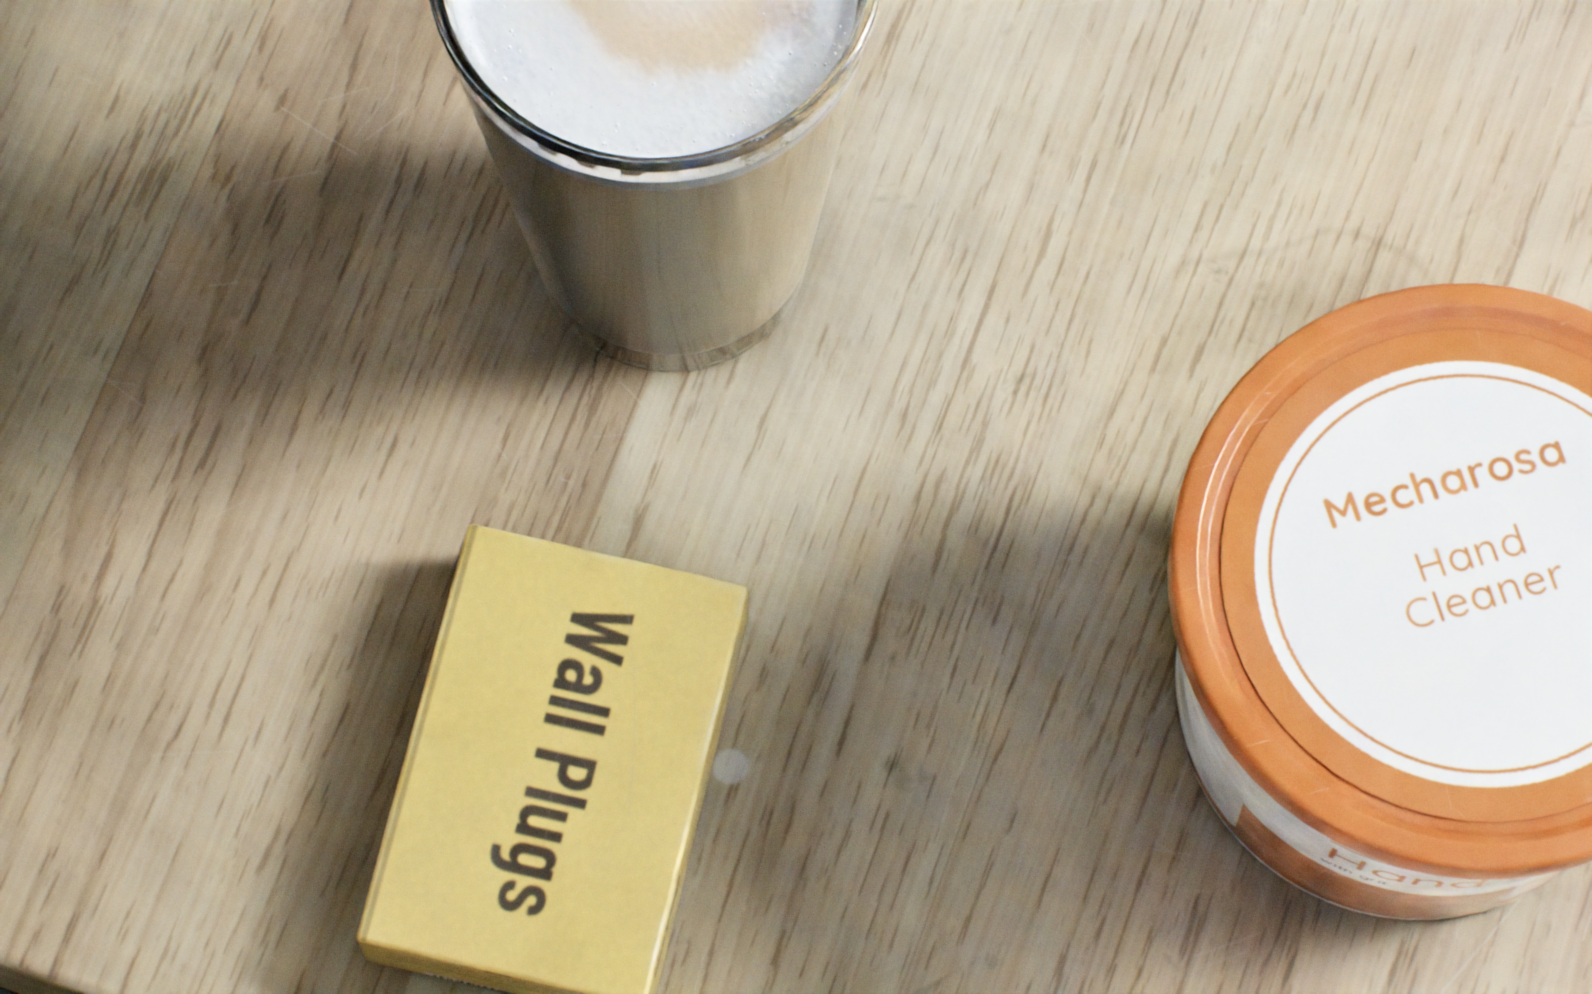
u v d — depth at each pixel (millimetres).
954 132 914
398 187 907
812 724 872
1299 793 775
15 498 884
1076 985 856
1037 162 912
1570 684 784
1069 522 887
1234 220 908
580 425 891
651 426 892
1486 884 813
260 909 858
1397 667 784
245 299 899
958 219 907
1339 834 775
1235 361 898
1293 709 781
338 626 877
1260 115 916
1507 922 862
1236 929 861
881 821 866
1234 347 899
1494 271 906
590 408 893
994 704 874
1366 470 796
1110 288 903
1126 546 885
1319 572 789
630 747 847
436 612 878
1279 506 793
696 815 854
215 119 911
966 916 860
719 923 859
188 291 899
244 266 901
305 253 902
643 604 857
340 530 883
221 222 904
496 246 904
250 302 899
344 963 855
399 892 837
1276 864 853
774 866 863
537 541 860
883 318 900
